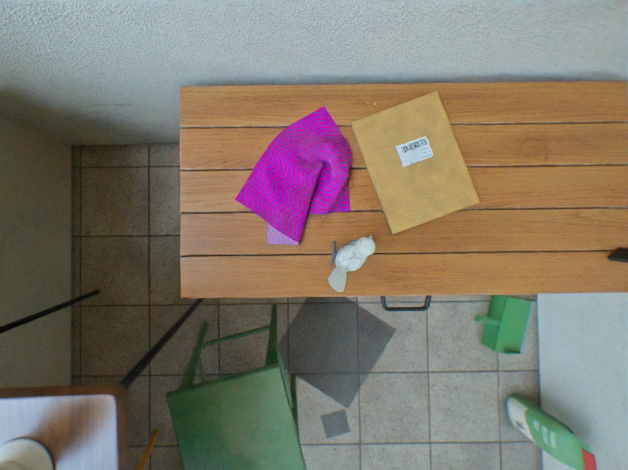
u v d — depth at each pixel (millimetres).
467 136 550
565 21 425
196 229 547
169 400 589
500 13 407
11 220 780
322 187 545
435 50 492
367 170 549
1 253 749
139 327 1010
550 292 544
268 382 590
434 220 547
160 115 763
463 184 544
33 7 385
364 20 417
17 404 293
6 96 643
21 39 450
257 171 544
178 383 1006
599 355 824
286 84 604
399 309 552
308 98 552
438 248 546
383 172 545
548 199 547
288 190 536
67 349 991
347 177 517
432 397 1004
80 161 1025
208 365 1007
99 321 1010
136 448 1001
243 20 414
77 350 1008
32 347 844
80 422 293
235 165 549
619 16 416
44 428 293
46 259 902
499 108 551
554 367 954
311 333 1009
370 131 546
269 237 545
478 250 546
